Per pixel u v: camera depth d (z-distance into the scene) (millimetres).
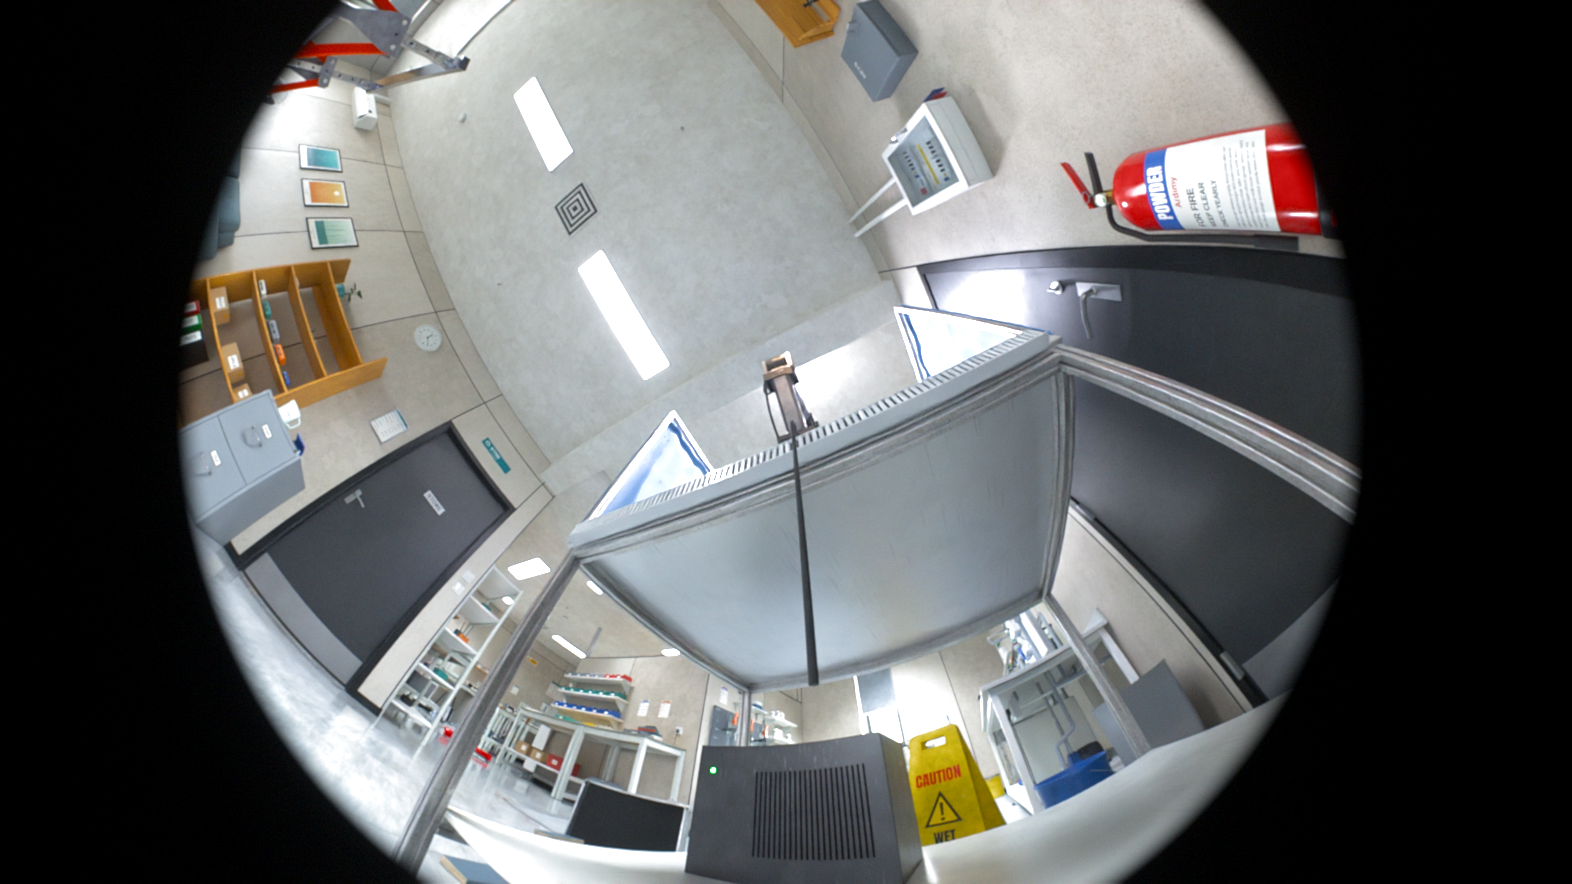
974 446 499
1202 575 291
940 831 335
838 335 2216
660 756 1861
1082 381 716
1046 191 516
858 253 2202
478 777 640
